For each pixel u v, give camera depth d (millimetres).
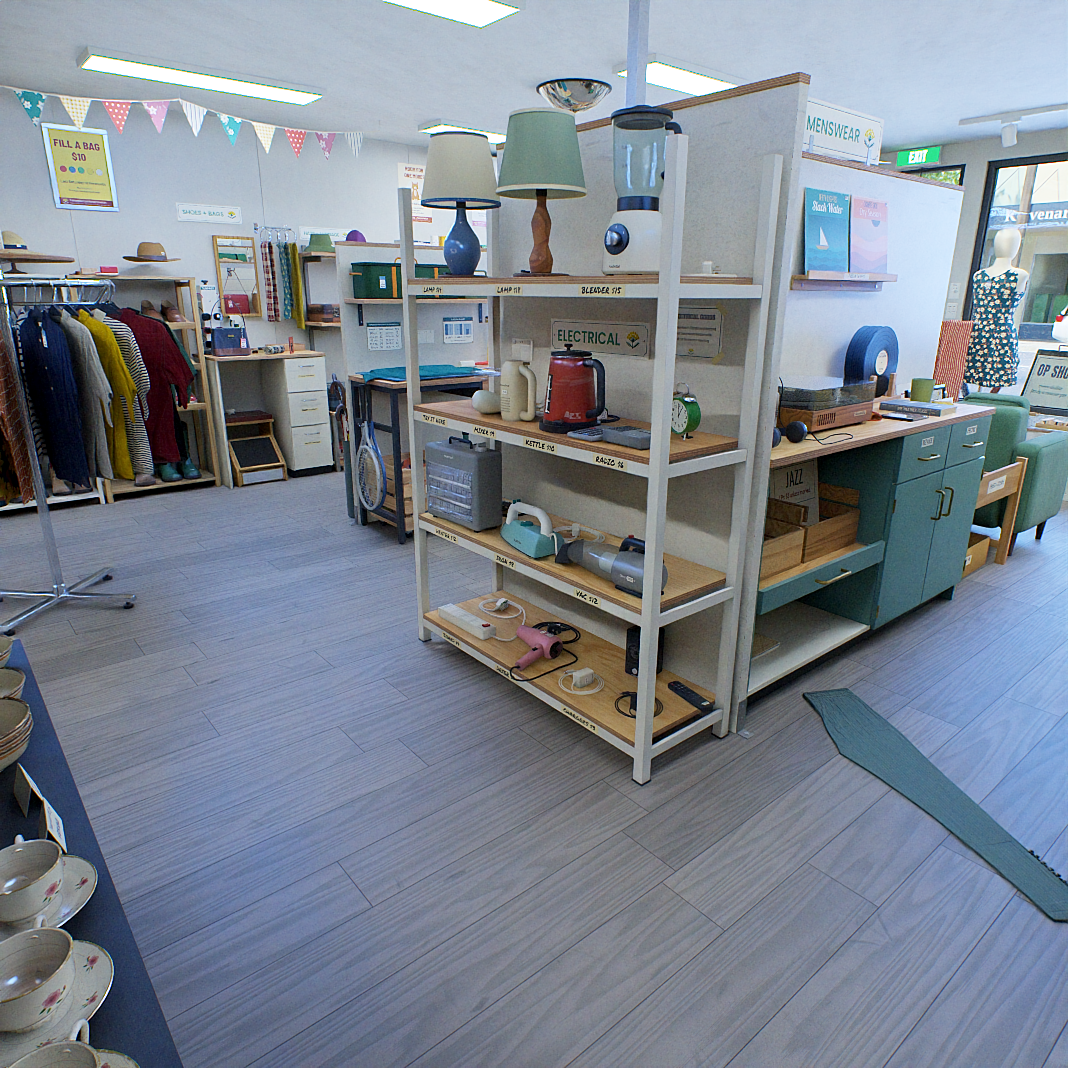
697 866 1768
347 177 5581
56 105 4385
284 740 2253
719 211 1988
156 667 2683
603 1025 1383
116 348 2670
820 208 2857
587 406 2090
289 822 1905
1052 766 2152
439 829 1884
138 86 4215
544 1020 1392
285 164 5278
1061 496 4026
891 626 3053
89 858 932
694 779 2084
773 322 1929
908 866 1772
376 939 1563
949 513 2918
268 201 5265
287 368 5143
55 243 4539
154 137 4736
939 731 2321
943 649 2858
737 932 1586
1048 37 3318
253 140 5109
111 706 2430
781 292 1907
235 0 2955
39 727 1210
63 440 2744
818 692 2517
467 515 2517
